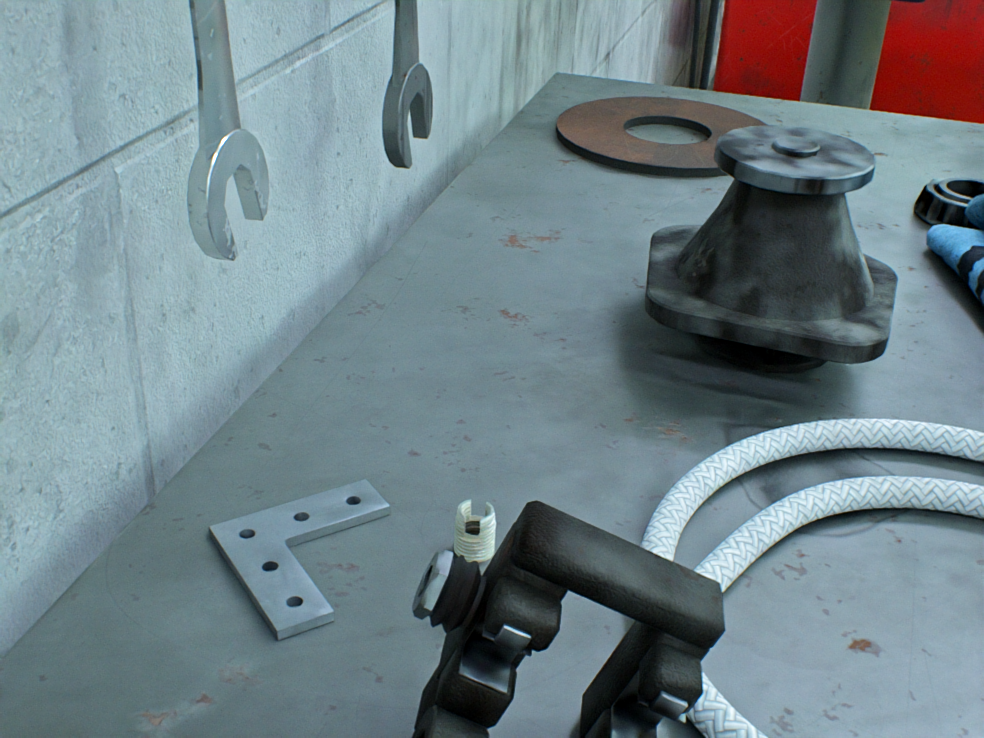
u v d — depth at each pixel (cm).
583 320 56.3
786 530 41.5
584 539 30.3
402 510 42.7
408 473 44.7
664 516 41.0
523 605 29.2
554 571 29.6
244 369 57.9
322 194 63.3
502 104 95.6
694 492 42.6
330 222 65.1
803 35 174.3
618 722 31.2
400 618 37.7
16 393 40.7
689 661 30.2
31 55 38.3
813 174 48.3
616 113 82.7
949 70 170.8
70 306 42.9
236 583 38.8
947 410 50.4
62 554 45.2
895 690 35.8
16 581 42.6
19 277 39.7
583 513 43.0
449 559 31.3
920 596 39.7
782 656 36.9
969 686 36.1
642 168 74.1
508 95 96.9
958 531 43.0
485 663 30.8
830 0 125.1
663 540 39.9
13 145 38.2
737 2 174.8
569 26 114.4
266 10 53.4
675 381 51.6
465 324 55.4
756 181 48.9
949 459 47.1
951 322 57.8
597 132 78.9
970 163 78.5
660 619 30.0
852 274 51.0
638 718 31.6
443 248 62.9
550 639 29.4
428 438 46.8
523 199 69.5
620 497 43.9
